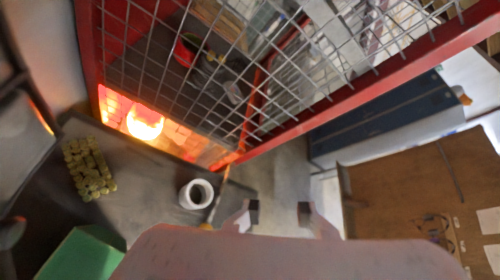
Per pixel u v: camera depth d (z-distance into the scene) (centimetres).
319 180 257.6
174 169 43.9
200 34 65.6
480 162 116.9
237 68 68.6
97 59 30.2
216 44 69.4
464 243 105.2
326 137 245.8
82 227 18.4
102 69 33.9
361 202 184.7
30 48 19.0
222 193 49.5
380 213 176.1
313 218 12.5
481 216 102.2
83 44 26.6
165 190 40.7
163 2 47.7
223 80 63.0
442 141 152.5
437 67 163.8
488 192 103.8
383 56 540.2
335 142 228.1
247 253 9.4
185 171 45.5
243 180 172.1
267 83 67.7
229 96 60.5
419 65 19.7
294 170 229.2
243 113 62.5
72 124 33.9
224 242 10.2
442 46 16.9
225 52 70.9
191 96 51.3
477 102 580.4
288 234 179.9
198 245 10.2
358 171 220.4
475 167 119.5
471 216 108.9
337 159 236.1
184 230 11.4
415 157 170.0
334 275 7.6
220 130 53.0
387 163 193.4
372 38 428.4
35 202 25.9
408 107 164.5
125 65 42.2
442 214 128.3
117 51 39.8
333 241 9.4
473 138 128.1
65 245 15.3
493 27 12.9
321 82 459.7
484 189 107.3
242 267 8.6
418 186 156.5
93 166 33.1
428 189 147.7
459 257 103.0
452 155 140.2
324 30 21.8
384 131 177.3
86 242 16.4
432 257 7.1
